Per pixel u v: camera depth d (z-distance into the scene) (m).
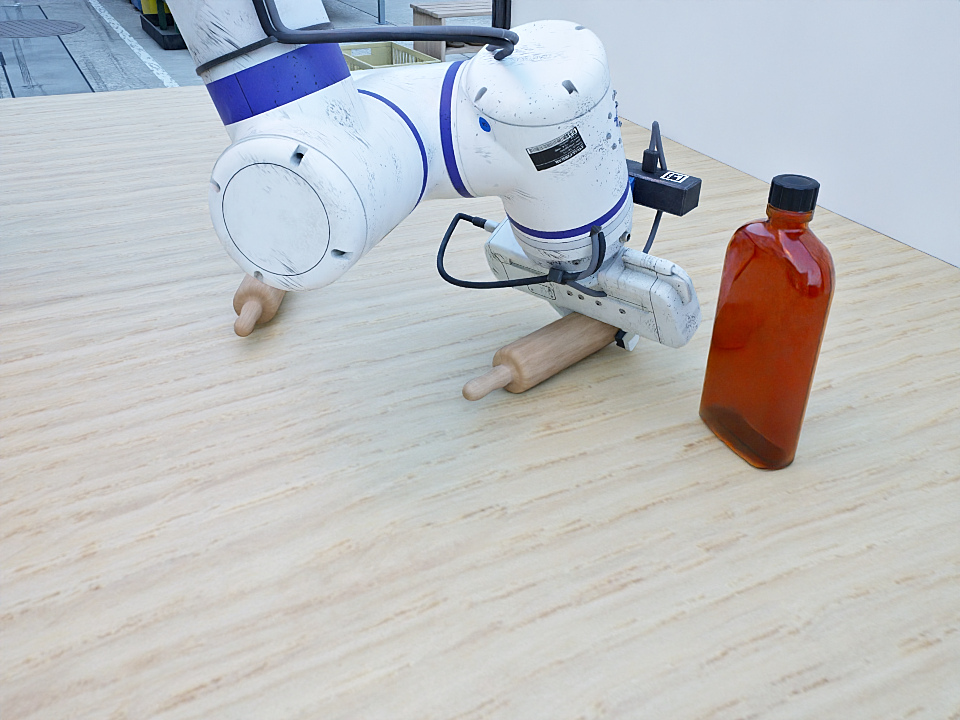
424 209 1.172
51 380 0.785
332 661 0.526
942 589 0.592
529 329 0.890
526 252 0.747
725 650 0.541
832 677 0.526
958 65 1.003
